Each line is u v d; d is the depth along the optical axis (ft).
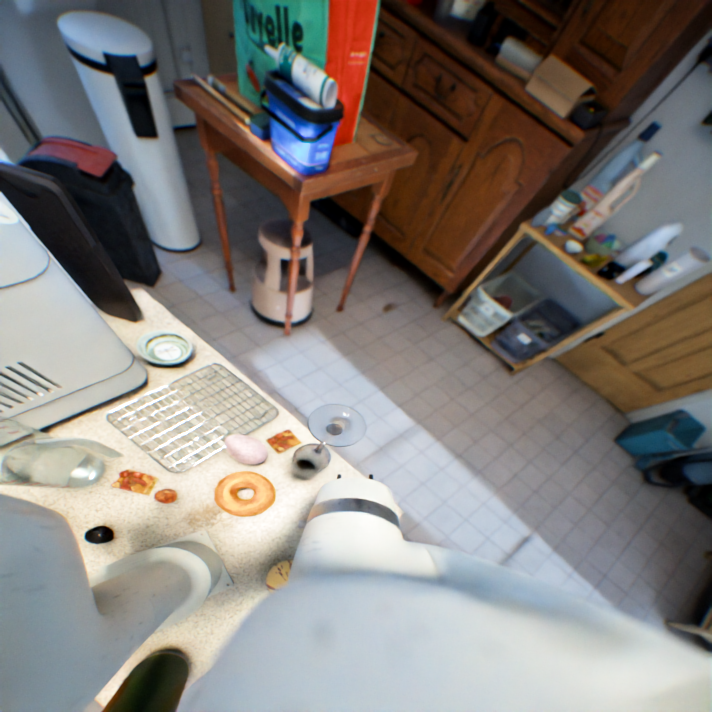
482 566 0.338
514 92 3.167
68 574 0.425
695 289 4.107
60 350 0.914
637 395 5.564
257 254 5.397
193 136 6.009
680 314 4.393
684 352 4.675
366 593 0.172
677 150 3.407
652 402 5.487
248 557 1.219
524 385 5.719
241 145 2.648
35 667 0.338
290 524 1.292
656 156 3.152
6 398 0.952
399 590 0.179
